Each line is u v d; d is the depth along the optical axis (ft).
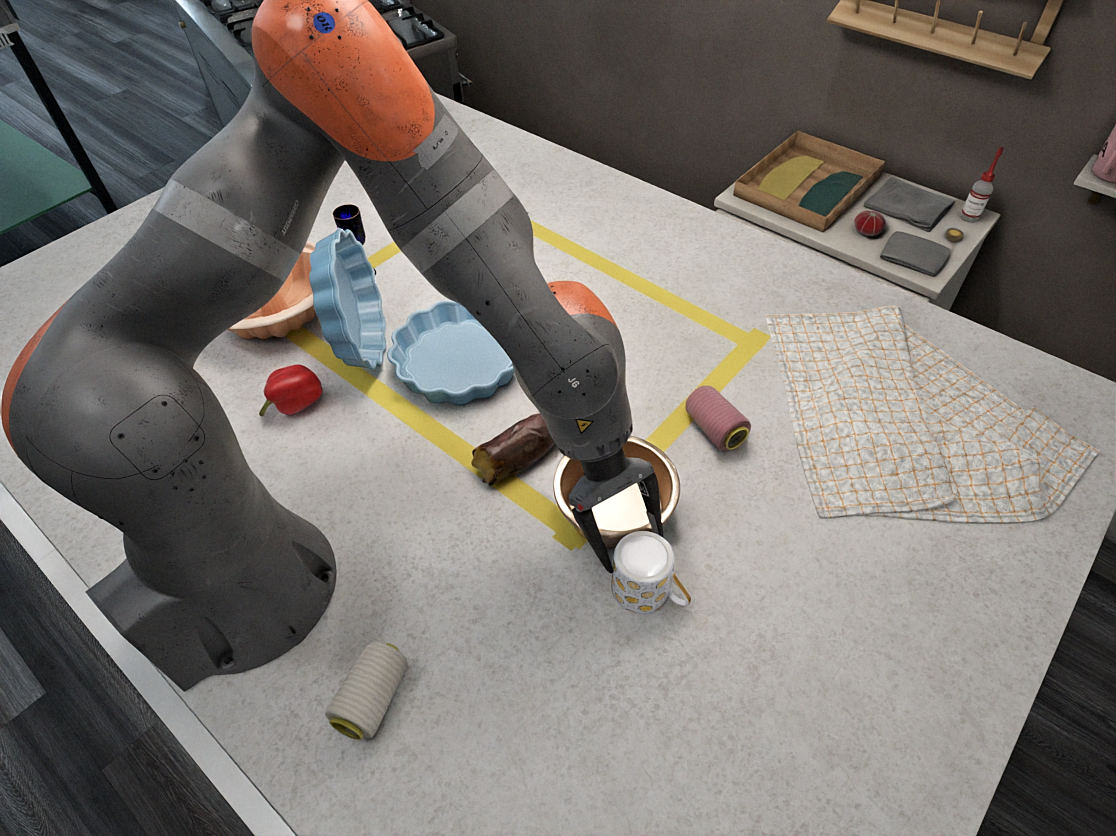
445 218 2.427
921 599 3.226
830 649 3.089
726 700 2.962
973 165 5.579
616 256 4.825
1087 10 4.574
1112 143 4.653
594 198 5.260
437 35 7.041
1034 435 3.746
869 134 5.962
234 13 7.546
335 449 3.834
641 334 4.345
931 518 3.475
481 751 2.856
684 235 4.957
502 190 2.531
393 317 4.486
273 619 3.019
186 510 2.334
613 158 7.969
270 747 2.881
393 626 3.196
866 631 3.137
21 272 4.851
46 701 5.966
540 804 2.731
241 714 2.965
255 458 3.807
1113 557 6.606
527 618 3.207
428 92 2.320
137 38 14.261
